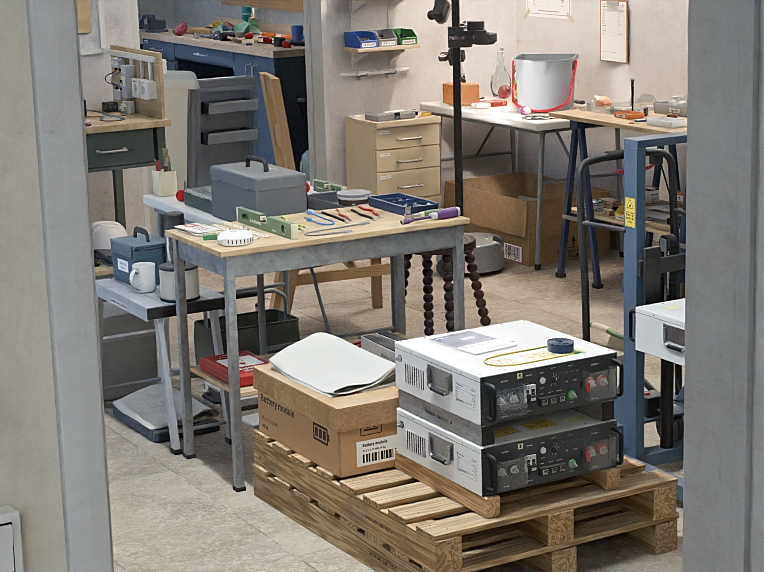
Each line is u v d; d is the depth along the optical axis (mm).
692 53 2541
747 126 2440
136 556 4997
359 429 4957
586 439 4741
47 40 1851
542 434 4676
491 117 8664
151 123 7840
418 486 4868
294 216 5870
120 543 5101
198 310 5924
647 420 5568
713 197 2543
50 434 1948
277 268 5442
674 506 4882
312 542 5066
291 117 10884
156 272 6177
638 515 4904
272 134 7514
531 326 5037
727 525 2615
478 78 9480
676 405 5716
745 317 2498
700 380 2625
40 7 1840
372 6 9078
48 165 1876
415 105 9313
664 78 8485
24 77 1860
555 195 9237
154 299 5977
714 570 2657
